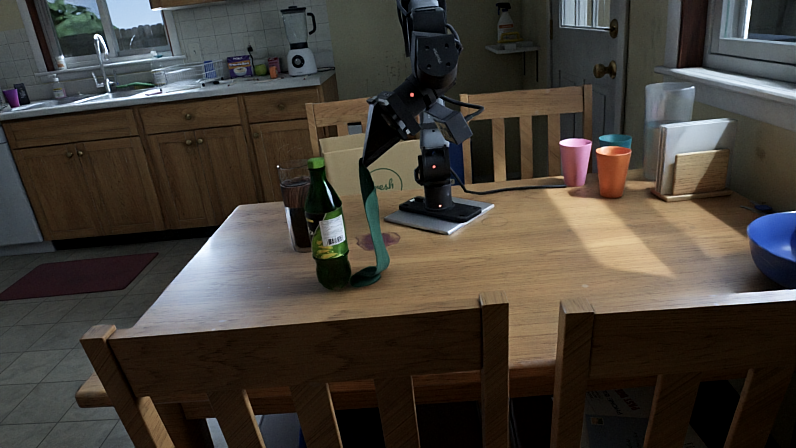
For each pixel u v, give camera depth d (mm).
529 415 959
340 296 874
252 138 2956
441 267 936
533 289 832
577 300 477
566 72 2433
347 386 679
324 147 1726
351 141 1736
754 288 767
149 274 2832
